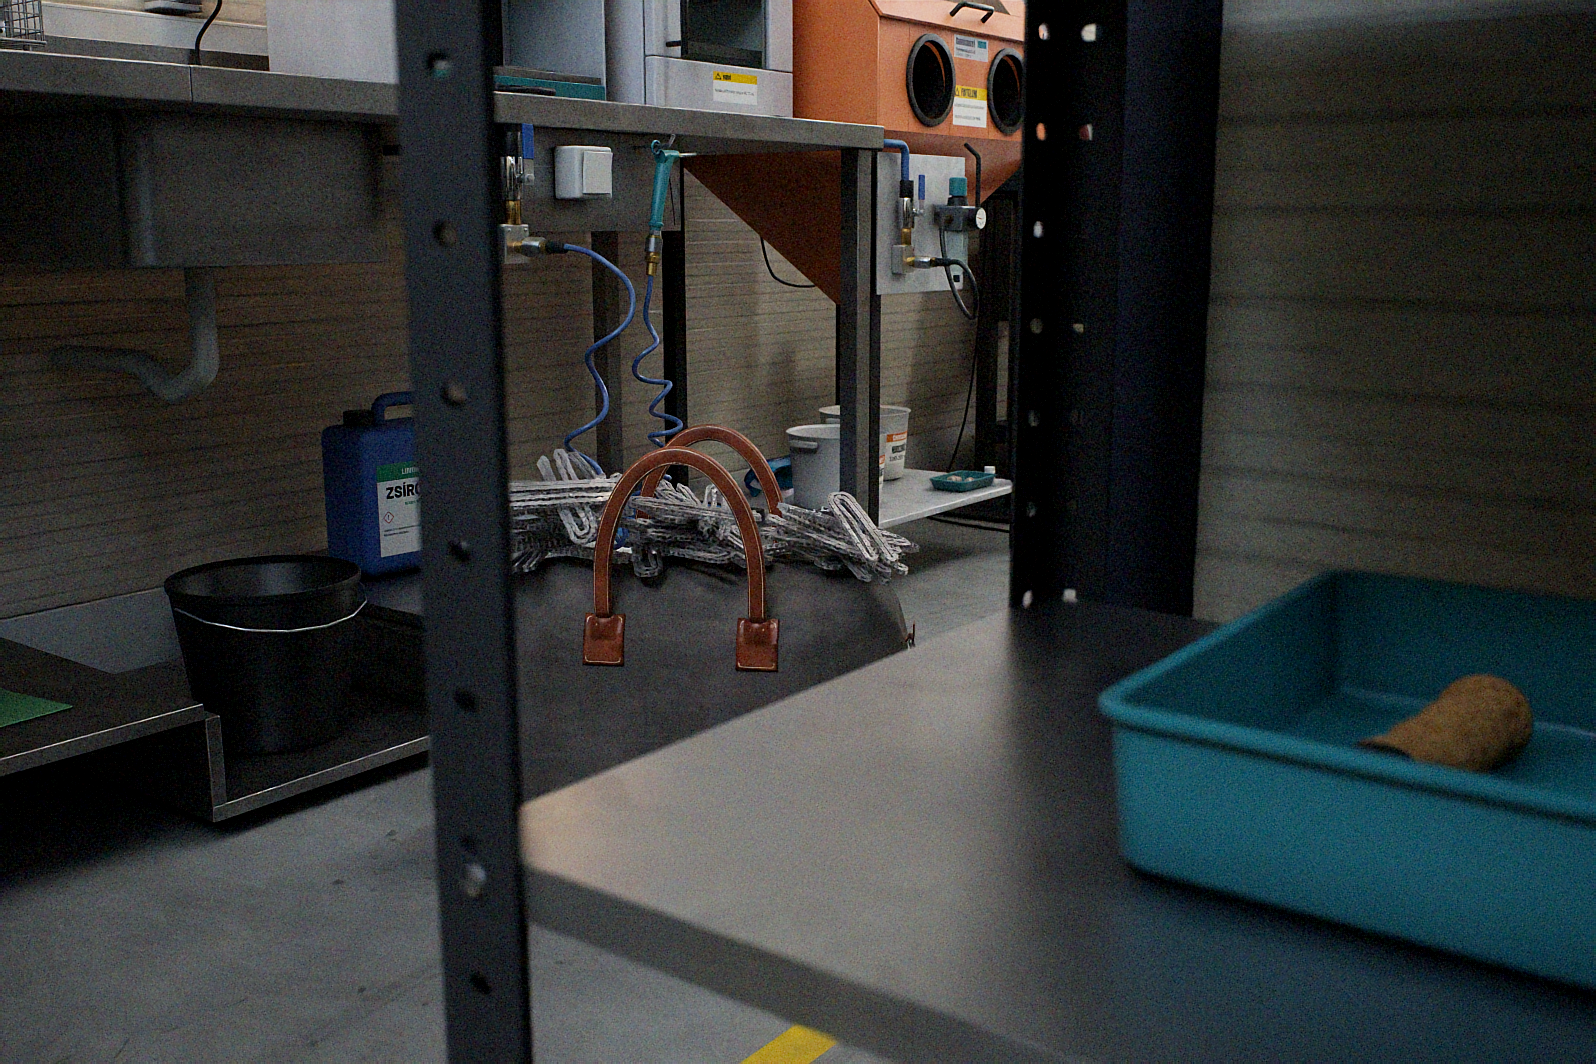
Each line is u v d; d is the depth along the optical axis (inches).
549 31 98.68
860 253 106.52
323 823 74.36
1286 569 34.74
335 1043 54.36
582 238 126.04
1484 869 16.94
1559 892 16.50
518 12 100.06
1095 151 32.44
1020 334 32.60
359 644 88.46
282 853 70.80
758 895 19.24
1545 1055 15.48
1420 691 26.10
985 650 30.29
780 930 18.29
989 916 18.66
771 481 71.34
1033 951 17.76
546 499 66.54
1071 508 154.14
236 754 78.25
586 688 66.59
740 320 143.84
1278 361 34.11
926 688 27.82
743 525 64.29
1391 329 32.50
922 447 171.62
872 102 109.60
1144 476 36.47
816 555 70.76
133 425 96.35
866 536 66.46
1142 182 35.30
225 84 65.52
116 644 96.66
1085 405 33.54
